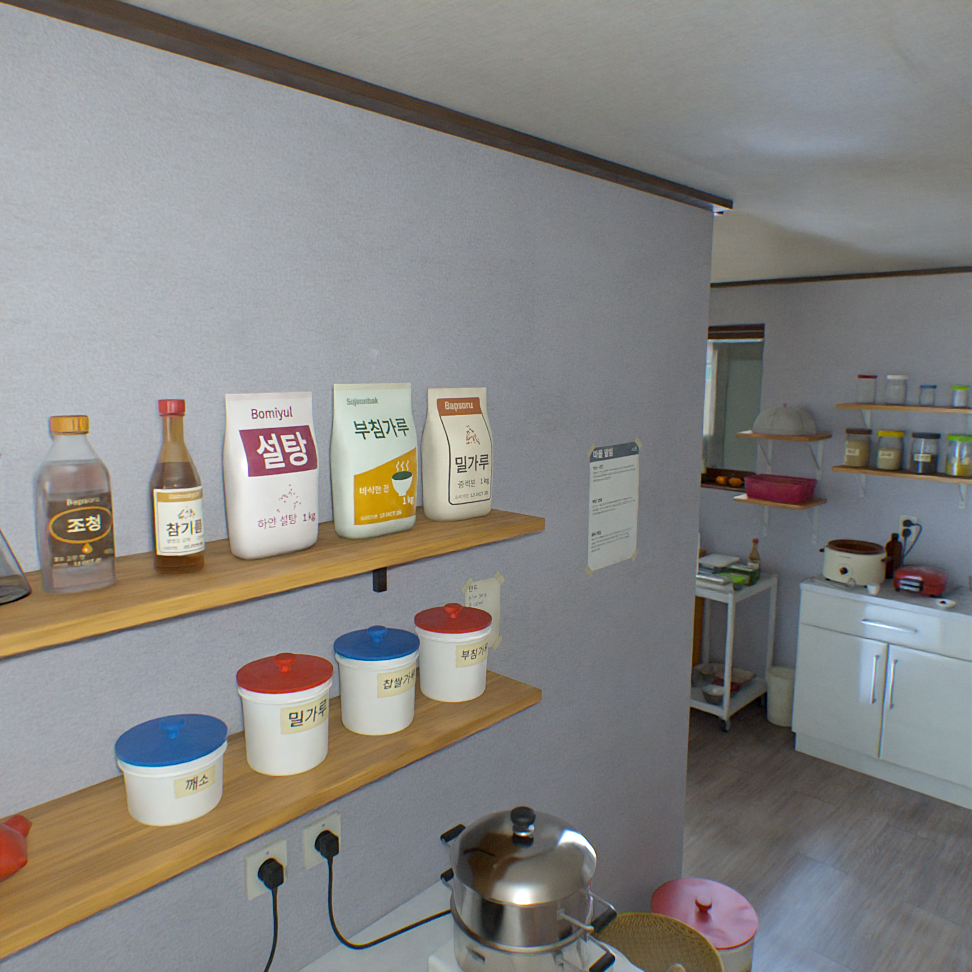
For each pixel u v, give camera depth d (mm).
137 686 1123
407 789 1538
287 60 1129
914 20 997
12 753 1013
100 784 1090
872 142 1547
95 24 976
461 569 1583
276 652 1286
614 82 1227
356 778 1121
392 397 1242
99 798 1055
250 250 1179
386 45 1090
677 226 2033
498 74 1197
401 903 1559
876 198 2069
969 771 3280
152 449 1103
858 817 3290
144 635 1123
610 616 1998
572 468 1816
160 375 1100
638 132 1492
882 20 998
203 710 1202
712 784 3539
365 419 1194
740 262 3407
